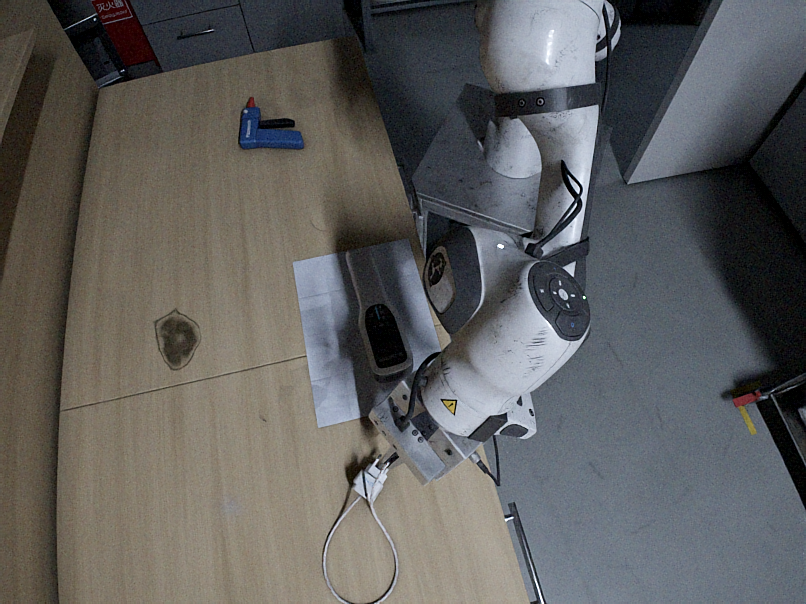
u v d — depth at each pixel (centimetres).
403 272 82.1
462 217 105.9
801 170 166.4
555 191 50.0
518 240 47.6
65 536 61.9
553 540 133.8
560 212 49.7
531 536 134.4
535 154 102.5
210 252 84.1
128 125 99.7
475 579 60.7
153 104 102.7
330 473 66.9
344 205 88.9
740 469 142.0
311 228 86.5
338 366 74.2
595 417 150.4
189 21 198.5
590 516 136.7
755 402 147.7
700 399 152.8
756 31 134.5
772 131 175.2
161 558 61.2
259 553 61.9
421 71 227.6
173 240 85.3
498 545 62.6
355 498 65.4
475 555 62.0
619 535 134.1
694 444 146.0
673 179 196.7
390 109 215.0
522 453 145.4
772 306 168.8
